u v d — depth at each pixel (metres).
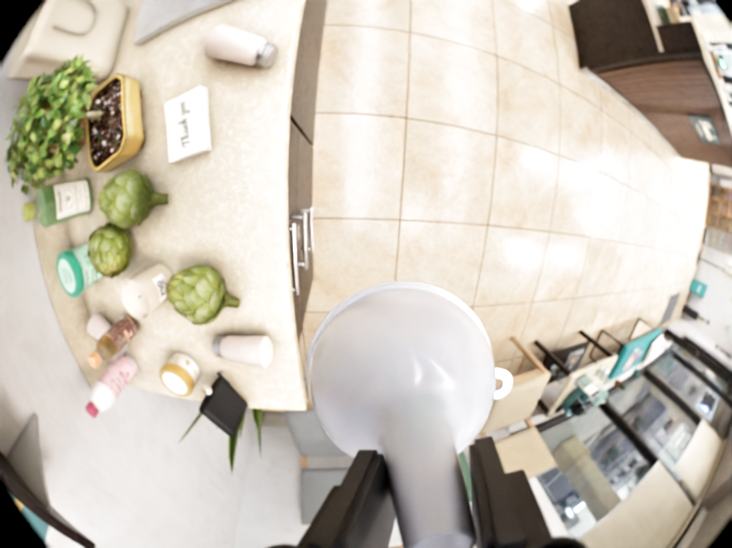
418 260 1.391
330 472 1.116
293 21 0.243
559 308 1.731
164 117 0.258
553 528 0.711
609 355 1.510
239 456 1.111
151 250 0.329
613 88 1.020
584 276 1.669
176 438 0.612
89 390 0.290
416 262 1.394
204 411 0.347
